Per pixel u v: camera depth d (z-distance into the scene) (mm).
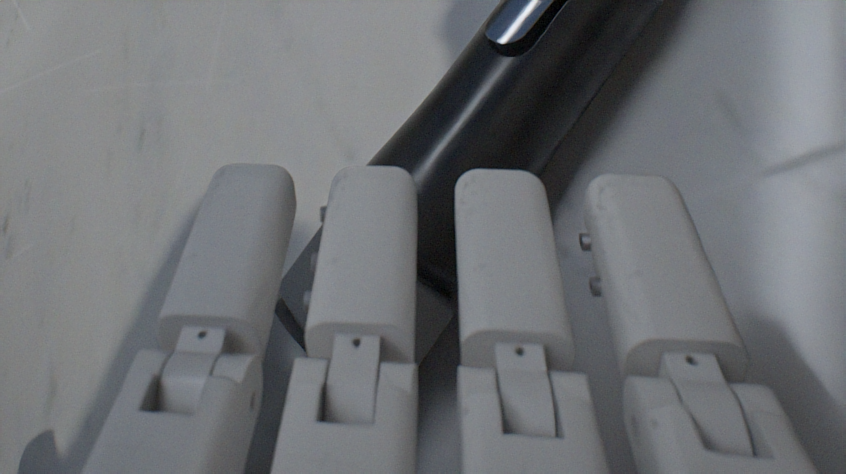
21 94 353
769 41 165
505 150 157
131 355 227
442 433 163
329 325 89
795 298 139
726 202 153
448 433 162
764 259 145
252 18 279
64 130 315
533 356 85
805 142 151
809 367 133
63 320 254
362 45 237
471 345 88
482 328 86
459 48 214
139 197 264
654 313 87
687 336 84
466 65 168
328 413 80
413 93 215
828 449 127
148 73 300
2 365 260
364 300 90
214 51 282
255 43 270
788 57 161
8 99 358
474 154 157
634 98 176
